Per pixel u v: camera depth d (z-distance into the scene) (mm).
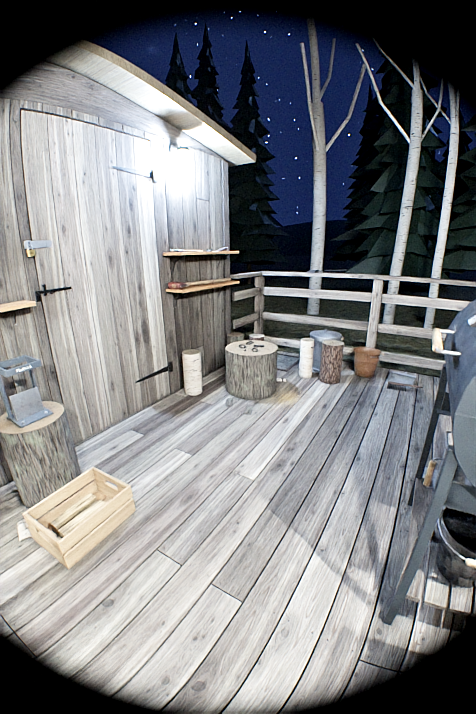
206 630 957
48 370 1769
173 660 859
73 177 1667
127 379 2293
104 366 2102
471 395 623
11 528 1339
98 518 1280
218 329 3203
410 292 9339
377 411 2371
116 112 1796
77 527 1190
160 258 2365
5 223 1421
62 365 1839
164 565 1203
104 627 951
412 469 1711
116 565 1195
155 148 2114
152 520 1429
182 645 907
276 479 1688
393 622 936
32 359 1416
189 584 1124
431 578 916
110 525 1348
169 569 1186
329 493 1573
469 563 773
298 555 1236
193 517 1447
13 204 1432
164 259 2402
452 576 874
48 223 1608
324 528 1380
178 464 1825
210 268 2917
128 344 2246
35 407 1468
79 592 1071
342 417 2302
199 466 1805
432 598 848
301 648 888
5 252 1452
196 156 2479
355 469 1742
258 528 1379
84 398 2008
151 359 2467
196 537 1338
